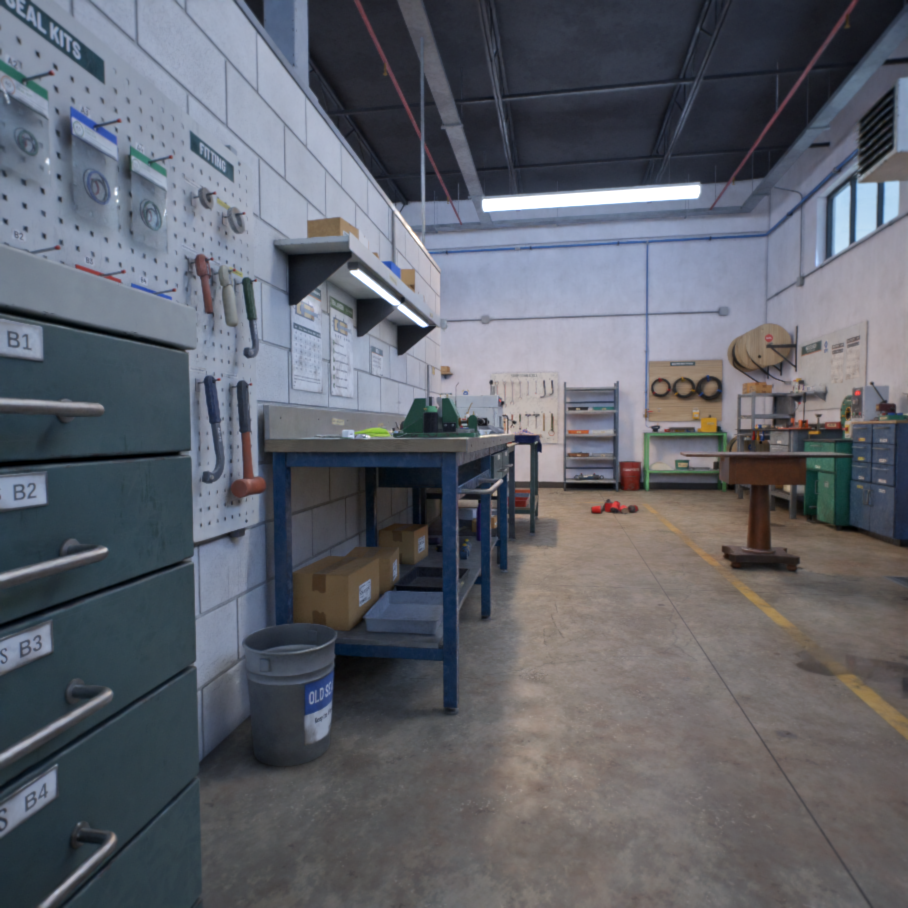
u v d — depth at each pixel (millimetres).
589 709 2023
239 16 1914
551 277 9565
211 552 1766
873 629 2811
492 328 9749
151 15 1500
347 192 2899
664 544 4907
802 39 5709
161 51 1538
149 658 577
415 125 6228
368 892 1227
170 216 1501
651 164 8355
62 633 475
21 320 438
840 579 3743
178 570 620
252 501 1908
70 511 483
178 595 620
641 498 8169
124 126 1341
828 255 7280
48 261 469
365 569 2256
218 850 1352
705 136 7593
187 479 635
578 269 9493
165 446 599
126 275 1349
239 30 1914
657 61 6081
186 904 635
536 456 6354
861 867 1289
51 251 1149
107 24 1355
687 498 8141
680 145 7869
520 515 6611
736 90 6551
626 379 9451
